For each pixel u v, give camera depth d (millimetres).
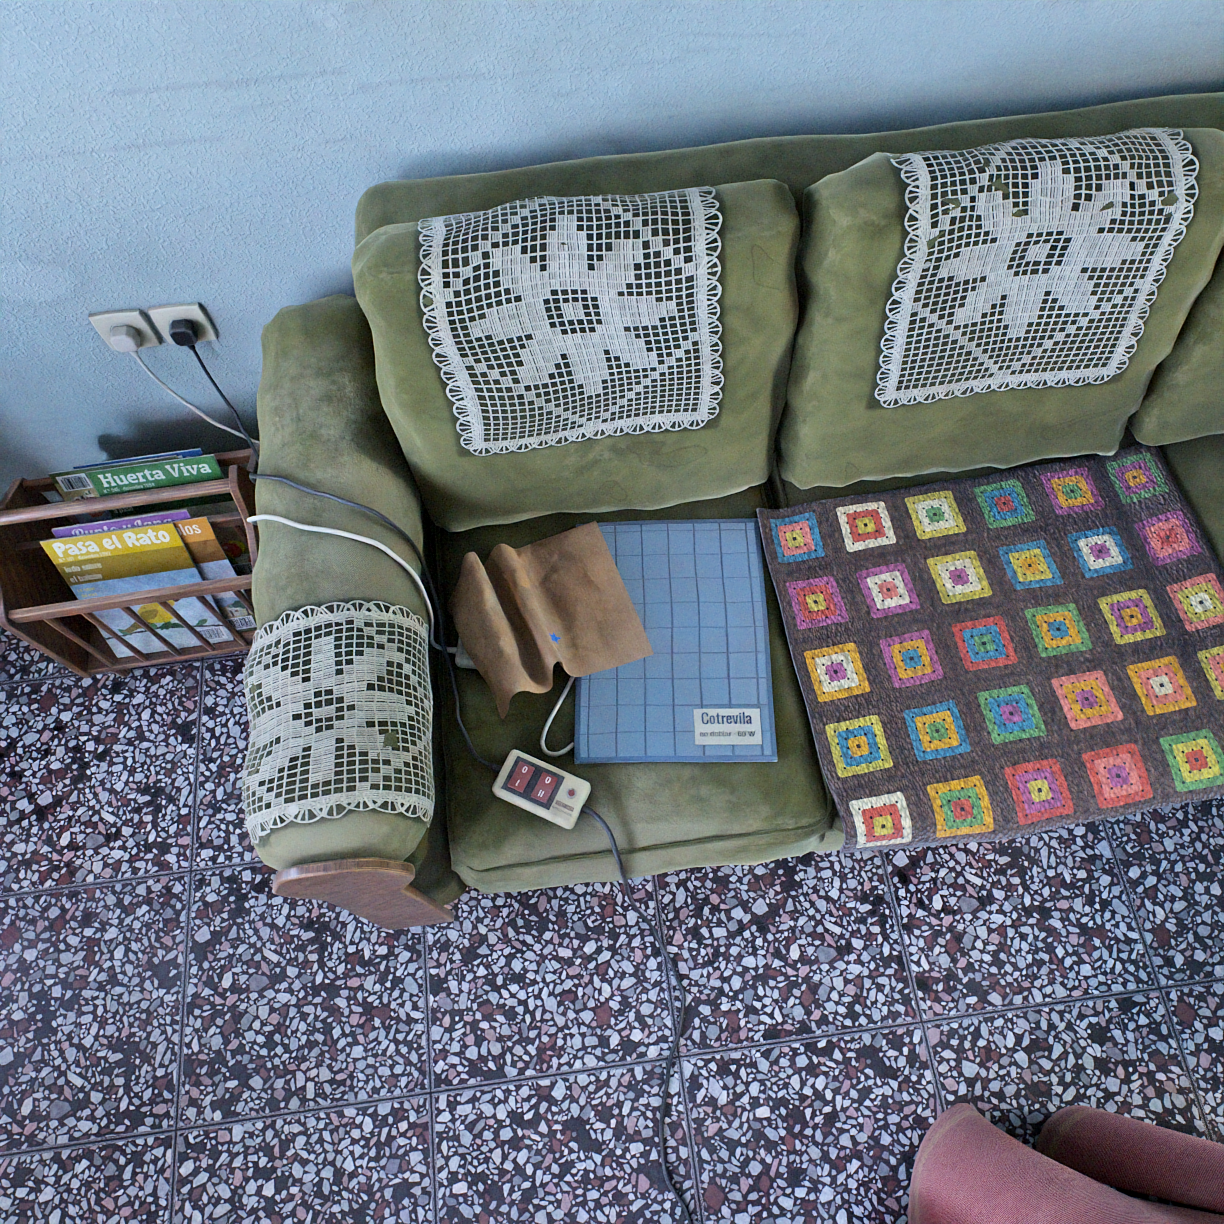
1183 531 1406
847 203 1067
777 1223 1431
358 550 1206
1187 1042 1527
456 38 1138
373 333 1142
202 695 1789
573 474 1315
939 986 1565
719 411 1245
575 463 1297
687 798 1258
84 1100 1510
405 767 1120
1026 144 1093
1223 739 1280
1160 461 1458
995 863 1645
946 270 1107
